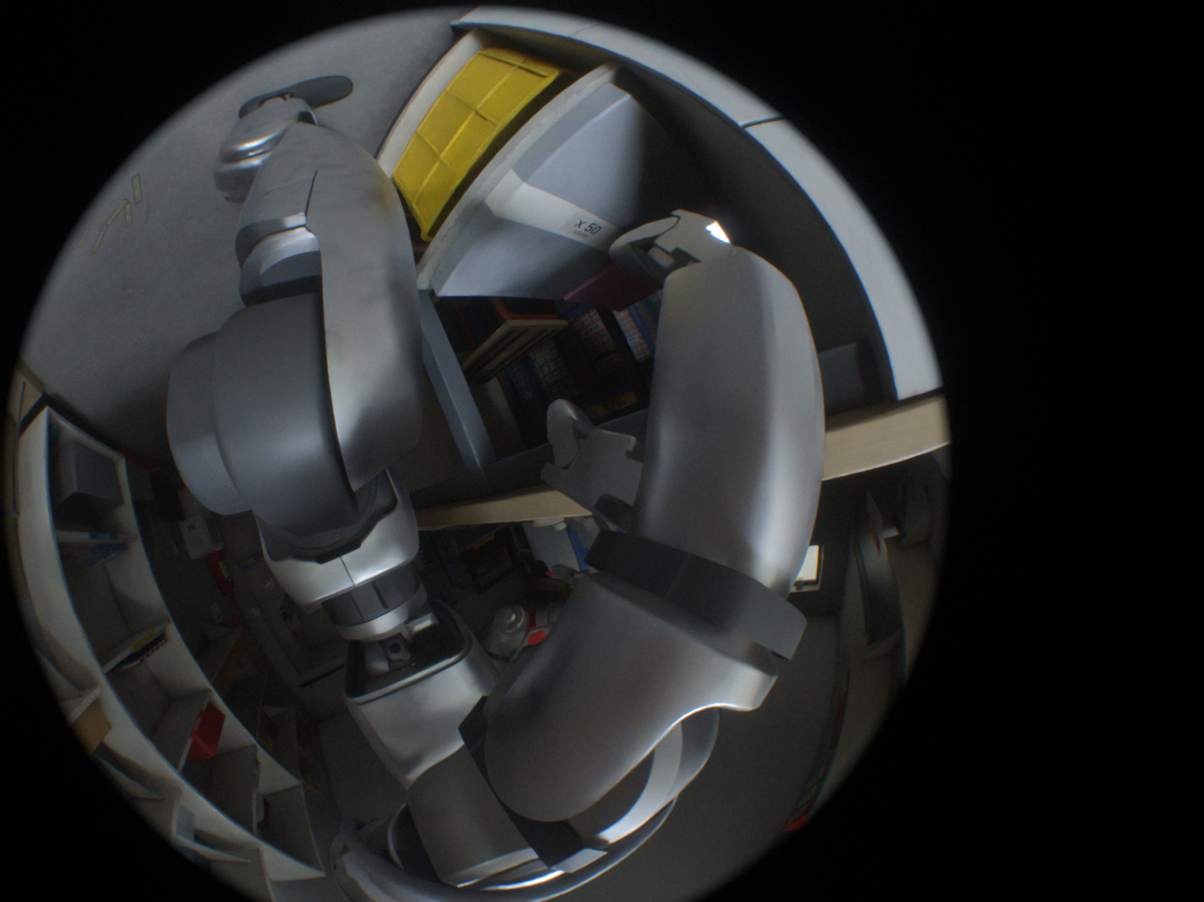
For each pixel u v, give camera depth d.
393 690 0.171
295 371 0.081
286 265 0.095
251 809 0.318
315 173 0.085
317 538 0.166
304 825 0.468
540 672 0.052
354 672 0.225
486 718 0.062
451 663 0.187
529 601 3.886
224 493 0.088
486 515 0.384
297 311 0.083
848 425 0.065
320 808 0.944
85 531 0.407
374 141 0.302
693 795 0.606
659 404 0.050
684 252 0.054
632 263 0.095
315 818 0.786
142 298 0.287
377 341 0.092
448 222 0.274
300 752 1.144
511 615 0.491
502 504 0.348
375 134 0.282
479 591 2.969
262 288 0.110
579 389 2.032
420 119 0.228
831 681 0.496
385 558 0.179
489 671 0.195
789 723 0.558
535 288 0.447
